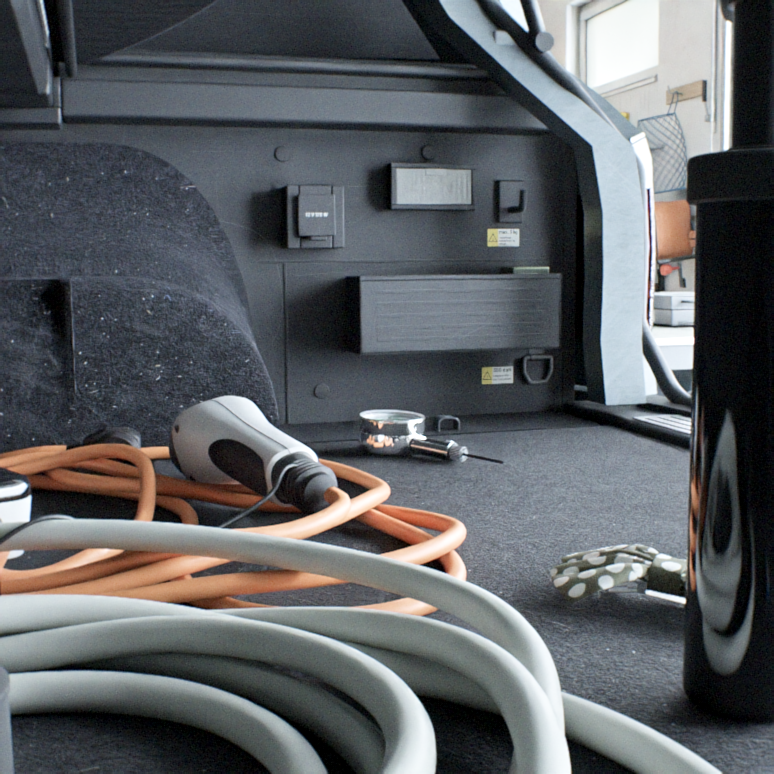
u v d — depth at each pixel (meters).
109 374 0.963
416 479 0.842
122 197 1.057
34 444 0.951
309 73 1.075
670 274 4.861
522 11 1.079
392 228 1.154
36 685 0.397
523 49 1.090
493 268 1.194
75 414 0.958
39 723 0.394
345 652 0.384
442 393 1.194
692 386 0.393
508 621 0.410
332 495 0.631
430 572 0.470
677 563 0.523
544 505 0.747
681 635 0.482
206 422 0.752
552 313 1.158
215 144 1.088
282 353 1.135
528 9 1.071
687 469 0.869
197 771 0.356
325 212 1.095
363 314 1.096
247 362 1.000
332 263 1.139
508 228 1.193
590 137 1.072
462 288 1.124
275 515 0.725
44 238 1.006
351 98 1.070
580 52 5.763
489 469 0.880
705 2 4.470
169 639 0.420
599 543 0.643
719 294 0.372
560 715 0.351
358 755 0.342
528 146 1.188
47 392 0.951
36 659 0.420
